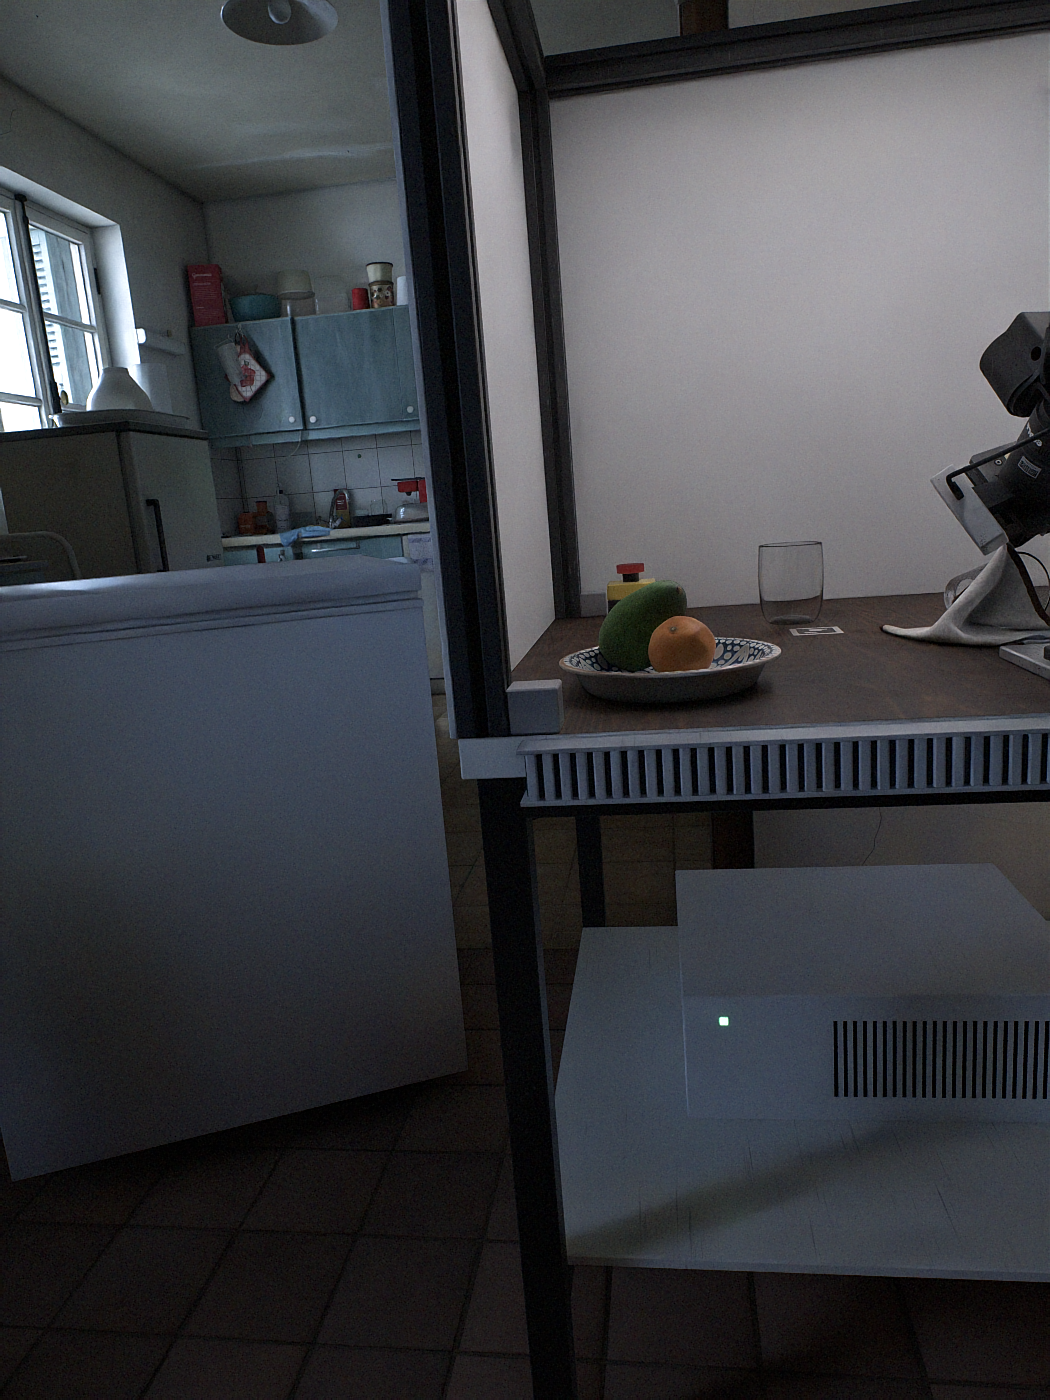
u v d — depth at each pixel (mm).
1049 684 767
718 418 1410
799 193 1334
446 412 691
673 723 736
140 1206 1327
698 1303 1096
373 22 3402
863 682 830
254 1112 1384
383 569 1305
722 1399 977
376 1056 1425
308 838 1339
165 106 3938
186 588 1235
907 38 1250
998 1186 923
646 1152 1010
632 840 2596
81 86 3707
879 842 1761
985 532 888
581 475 1453
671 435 1424
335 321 4826
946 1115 1018
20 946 1249
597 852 1527
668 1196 944
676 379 1407
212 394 4962
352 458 5303
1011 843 1727
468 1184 1319
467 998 1822
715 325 1384
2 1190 1382
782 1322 1062
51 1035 1280
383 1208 1286
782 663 949
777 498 1423
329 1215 1281
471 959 1985
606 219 1374
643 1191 953
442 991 1439
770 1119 1047
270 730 1298
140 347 4456
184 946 1313
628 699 819
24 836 1228
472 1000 1814
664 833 2630
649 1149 1014
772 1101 1041
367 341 4825
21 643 1187
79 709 1222
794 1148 998
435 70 644
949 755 668
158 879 1287
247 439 5056
